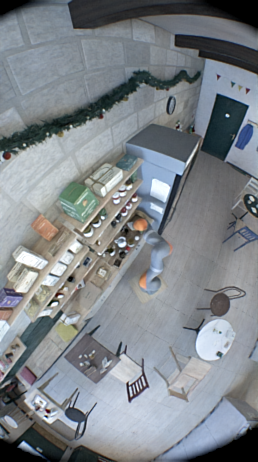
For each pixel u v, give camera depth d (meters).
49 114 0.532
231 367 1.342
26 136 0.455
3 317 0.630
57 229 0.921
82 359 1.328
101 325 2.147
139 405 1.283
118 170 1.030
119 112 0.921
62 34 0.240
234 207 2.884
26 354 1.432
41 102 0.457
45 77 0.376
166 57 0.809
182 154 1.061
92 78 0.553
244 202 2.094
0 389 1.083
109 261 1.819
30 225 0.768
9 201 0.616
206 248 2.552
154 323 2.070
